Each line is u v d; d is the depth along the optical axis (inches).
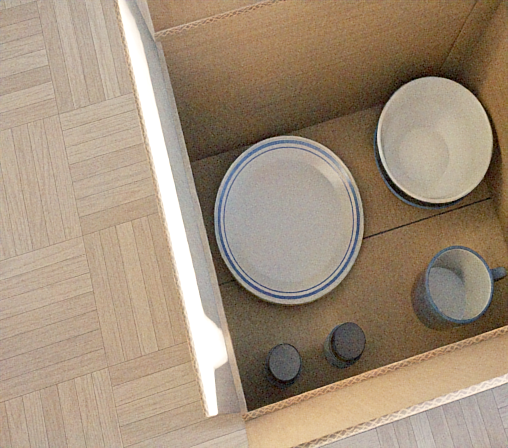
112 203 37.29
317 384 34.92
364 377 22.83
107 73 38.93
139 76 19.31
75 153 37.89
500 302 35.91
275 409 22.59
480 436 34.82
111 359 35.49
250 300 35.81
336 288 35.99
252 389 34.83
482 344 22.39
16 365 35.38
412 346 35.37
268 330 35.48
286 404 22.62
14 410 34.90
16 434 34.65
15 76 38.84
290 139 36.43
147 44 23.03
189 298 18.02
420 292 33.43
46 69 38.95
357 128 37.93
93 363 35.44
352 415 17.68
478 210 36.97
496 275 32.78
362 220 35.45
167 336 35.77
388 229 36.70
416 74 36.01
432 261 32.47
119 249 36.74
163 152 20.19
